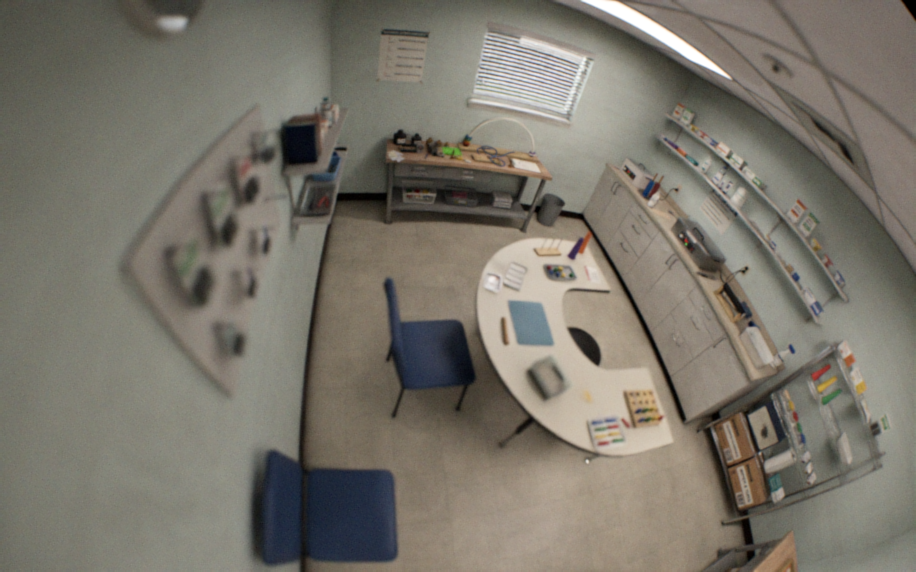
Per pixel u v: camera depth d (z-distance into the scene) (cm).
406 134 262.2
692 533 178.5
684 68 188.8
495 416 217.0
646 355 270.5
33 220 17.2
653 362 267.3
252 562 85.5
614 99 237.7
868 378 82.7
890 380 62.1
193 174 57.9
